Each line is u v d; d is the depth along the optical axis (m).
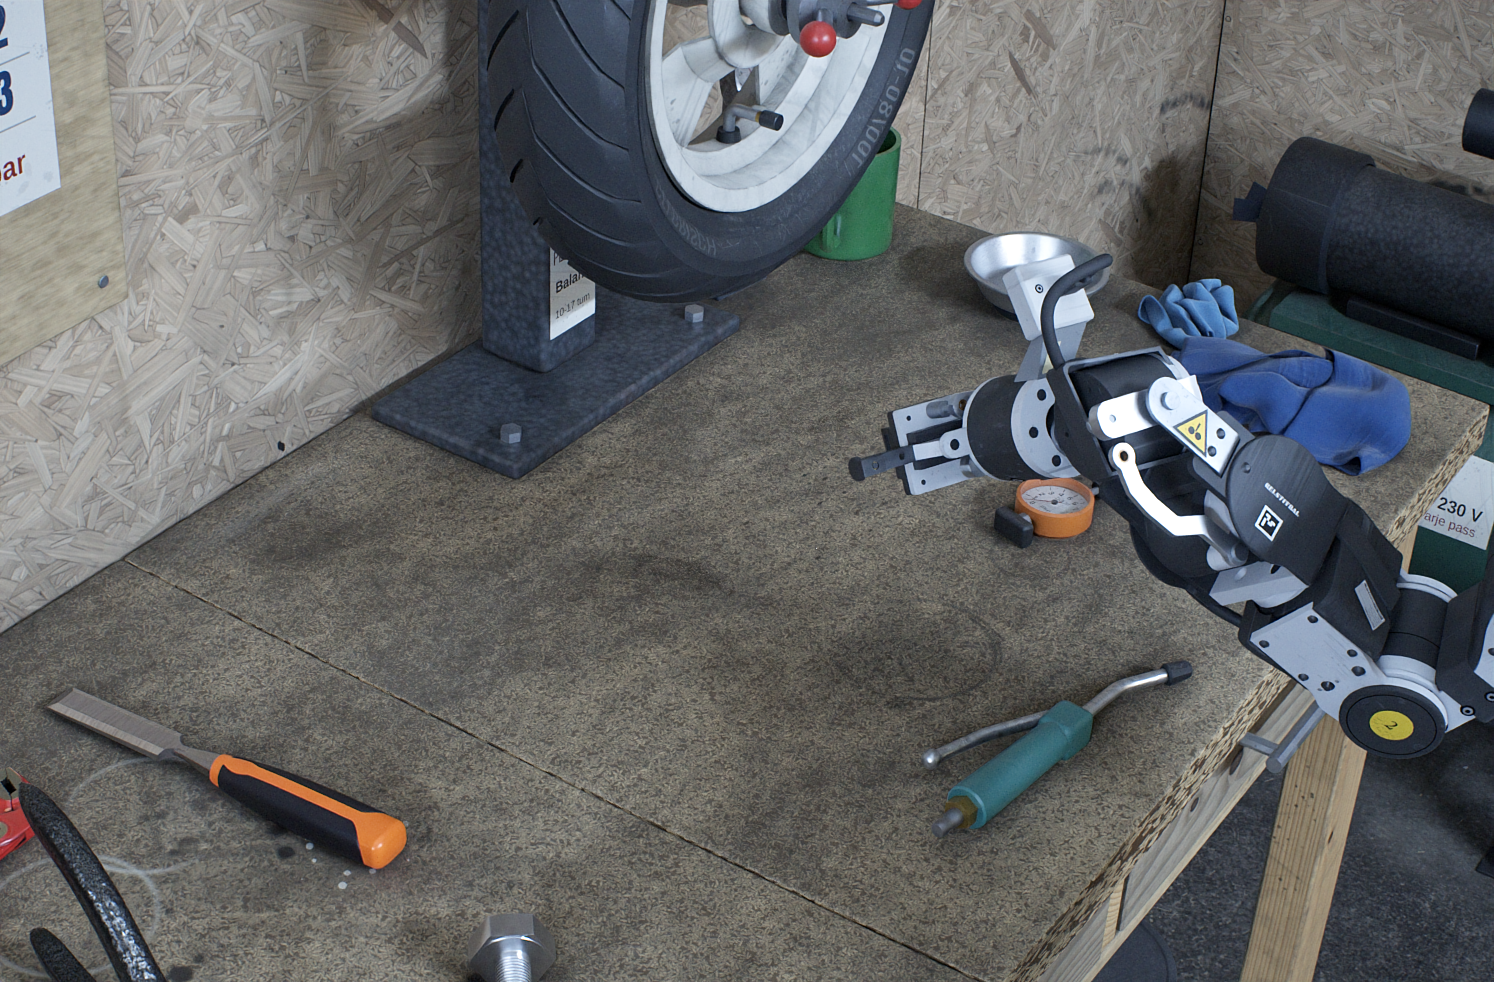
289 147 1.542
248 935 1.252
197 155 1.473
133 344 1.483
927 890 1.304
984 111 2.369
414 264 1.696
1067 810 1.363
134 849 1.303
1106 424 1.180
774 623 1.502
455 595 1.513
